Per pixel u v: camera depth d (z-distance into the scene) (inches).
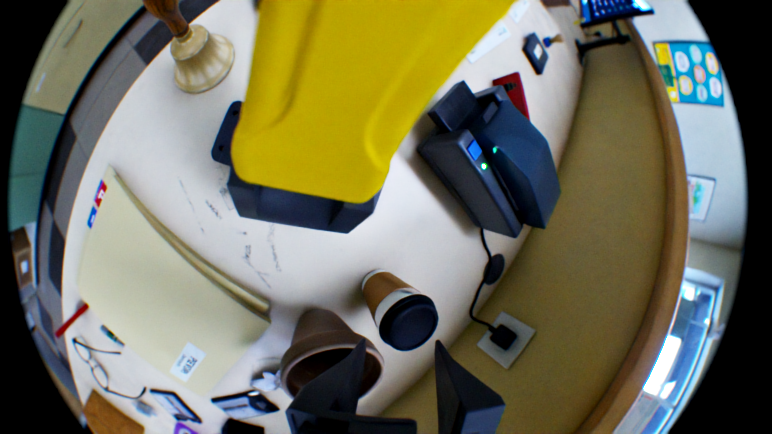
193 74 5.95
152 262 6.30
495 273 15.41
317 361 9.24
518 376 9.52
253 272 8.94
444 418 3.37
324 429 2.40
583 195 14.06
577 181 15.31
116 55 15.53
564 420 5.03
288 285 9.64
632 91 12.31
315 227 4.77
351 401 3.89
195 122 7.10
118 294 5.27
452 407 3.11
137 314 5.80
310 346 6.58
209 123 7.38
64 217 13.25
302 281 9.89
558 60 17.53
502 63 13.29
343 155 2.57
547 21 16.63
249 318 8.37
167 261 6.64
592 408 4.25
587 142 16.28
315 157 2.60
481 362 12.18
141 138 5.97
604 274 9.23
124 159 5.65
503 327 12.00
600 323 7.59
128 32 15.31
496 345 12.08
